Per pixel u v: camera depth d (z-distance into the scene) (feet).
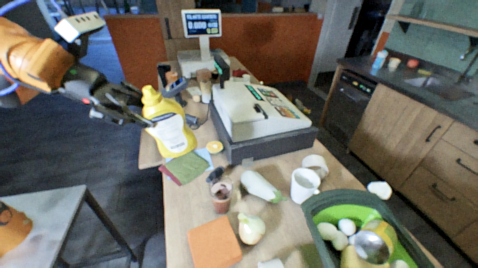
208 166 2.692
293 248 1.924
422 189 5.140
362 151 6.674
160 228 5.062
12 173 6.298
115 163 6.745
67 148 7.254
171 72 4.086
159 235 4.927
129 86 1.558
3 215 2.109
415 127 5.033
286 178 2.594
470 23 5.061
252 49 10.086
